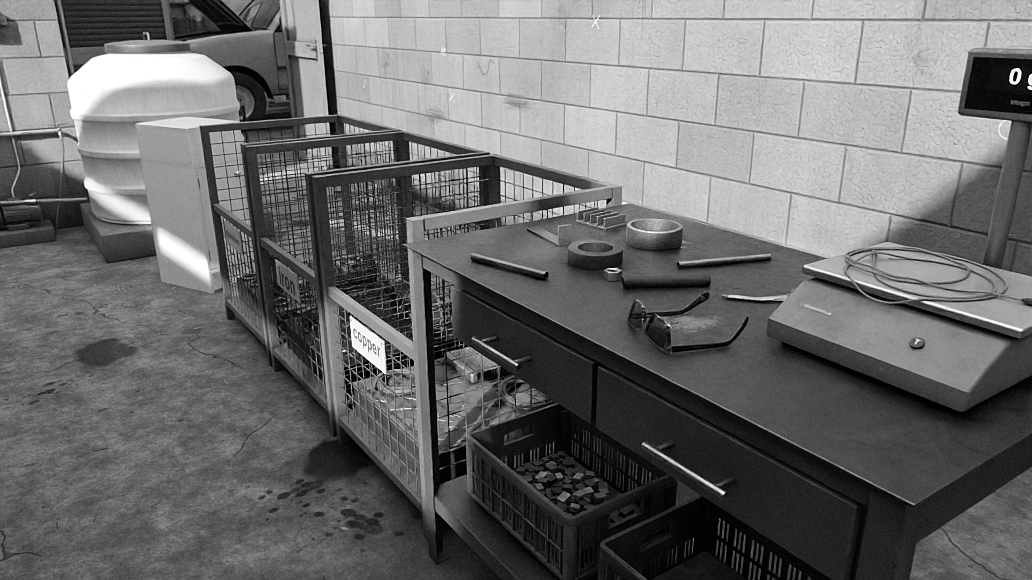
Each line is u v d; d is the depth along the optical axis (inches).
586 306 52.30
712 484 39.25
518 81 170.79
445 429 84.18
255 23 467.87
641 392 44.88
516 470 72.62
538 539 64.12
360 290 127.50
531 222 73.23
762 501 38.73
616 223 71.20
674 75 132.74
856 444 35.51
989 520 82.35
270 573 75.17
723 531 68.36
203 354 123.55
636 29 138.03
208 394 110.57
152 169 147.86
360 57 236.33
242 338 129.55
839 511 34.96
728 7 120.75
